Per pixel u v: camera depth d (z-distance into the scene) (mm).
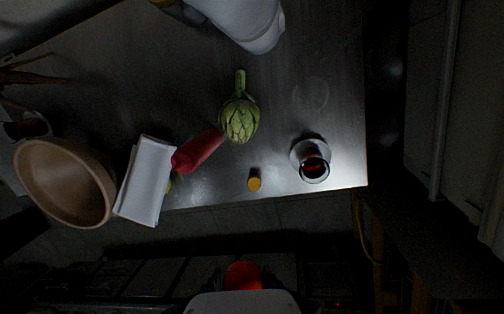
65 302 1719
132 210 497
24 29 562
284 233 1801
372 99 1210
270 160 499
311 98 420
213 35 403
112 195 501
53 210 565
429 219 712
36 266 2980
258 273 238
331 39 370
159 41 427
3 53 654
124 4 409
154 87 473
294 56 392
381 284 1201
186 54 428
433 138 618
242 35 205
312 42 377
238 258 1666
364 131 428
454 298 465
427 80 603
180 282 1530
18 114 587
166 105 487
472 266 523
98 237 2365
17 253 2915
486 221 470
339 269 1417
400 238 666
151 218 490
